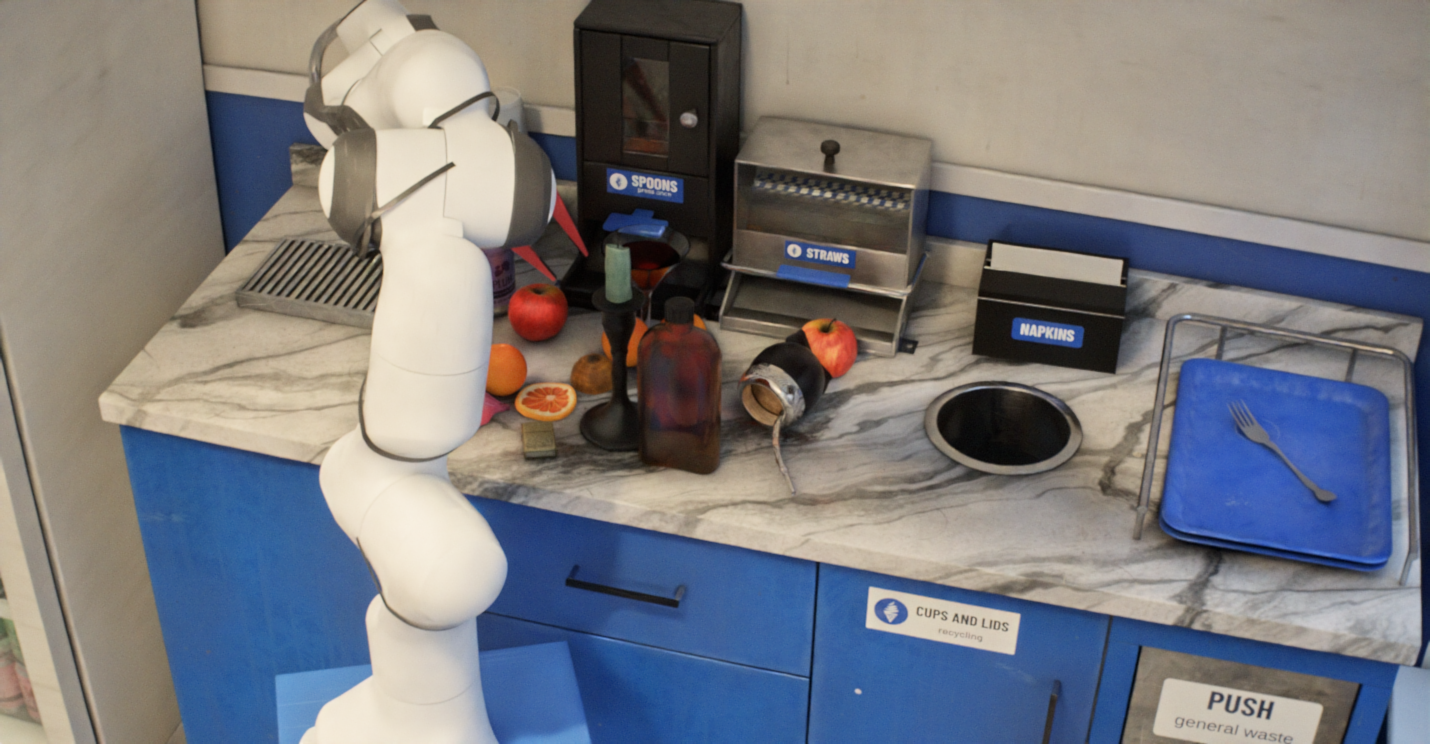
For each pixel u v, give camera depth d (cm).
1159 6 227.3
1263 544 206.3
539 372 237.5
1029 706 219.6
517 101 248.0
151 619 281.9
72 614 258.6
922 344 243.5
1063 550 210.6
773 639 224.7
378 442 179.5
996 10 233.8
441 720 196.4
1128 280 247.0
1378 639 198.4
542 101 259.2
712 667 229.9
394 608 184.6
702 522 215.2
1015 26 234.3
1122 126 237.6
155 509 242.5
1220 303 245.0
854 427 228.9
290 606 245.1
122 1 244.5
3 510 240.3
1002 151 244.3
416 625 185.7
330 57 264.5
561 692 216.6
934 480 220.7
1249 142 233.7
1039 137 241.7
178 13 259.6
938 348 242.8
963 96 241.6
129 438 236.8
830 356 233.4
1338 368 240.2
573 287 248.3
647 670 233.2
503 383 229.7
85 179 244.1
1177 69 231.2
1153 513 215.9
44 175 234.2
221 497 237.7
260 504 236.3
